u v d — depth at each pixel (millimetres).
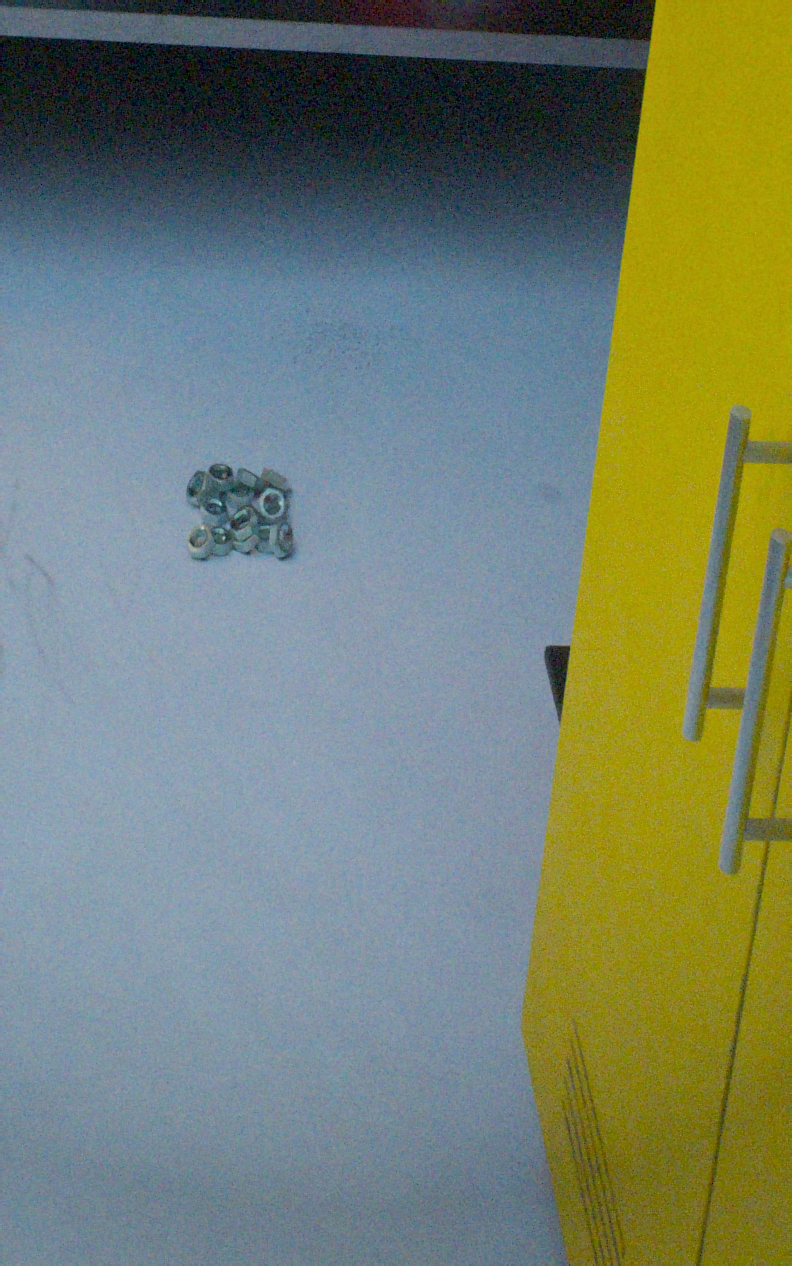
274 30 3240
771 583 1741
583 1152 2289
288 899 2720
